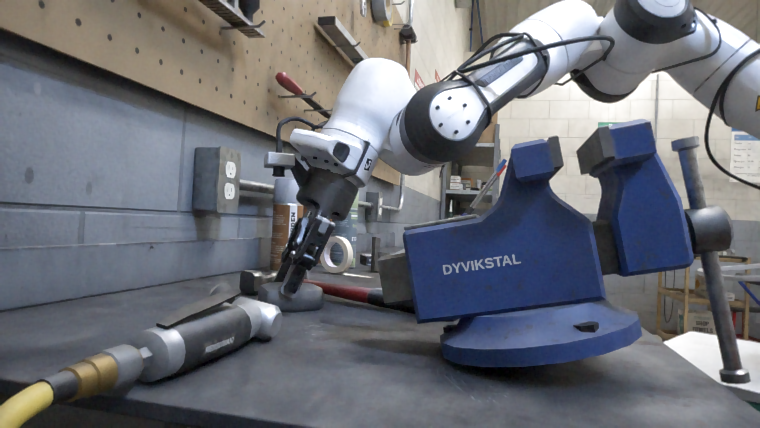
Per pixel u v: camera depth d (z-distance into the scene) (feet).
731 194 16.735
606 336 1.259
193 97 2.785
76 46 2.024
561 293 1.380
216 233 3.224
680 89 17.200
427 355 1.515
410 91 2.376
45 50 1.986
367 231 6.776
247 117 3.369
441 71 13.192
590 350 1.244
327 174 2.166
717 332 1.405
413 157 2.185
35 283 1.937
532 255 1.401
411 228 1.503
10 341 1.433
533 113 18.308
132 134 2.465
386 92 2.258
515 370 1.403
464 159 16.803
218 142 3.199
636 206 1.349
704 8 23.192
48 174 2.023
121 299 2.183
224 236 3.317
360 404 1.083
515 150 1.355
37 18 1.853
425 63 10.702
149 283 2.564
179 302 2.183
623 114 17.596
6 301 1.827
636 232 1.347
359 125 2.210
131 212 2.482
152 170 2.616
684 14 2.365
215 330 1.293
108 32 2.180
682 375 1.440
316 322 1.912
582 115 17.912
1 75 1.819
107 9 2.169
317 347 1.542
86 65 2.180
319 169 2.183
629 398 1.214
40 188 1.991
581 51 2.572
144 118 2.541
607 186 1.504
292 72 4.028
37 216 1.984
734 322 15.322
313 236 2.018
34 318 1.736
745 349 2.937
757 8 21.221
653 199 1.340
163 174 2.701
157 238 2.677
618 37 2.506
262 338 1.567
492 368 1.411
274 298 2.055
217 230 3.233
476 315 1.441
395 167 2.435
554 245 1.388
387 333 1.786
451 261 1.452
